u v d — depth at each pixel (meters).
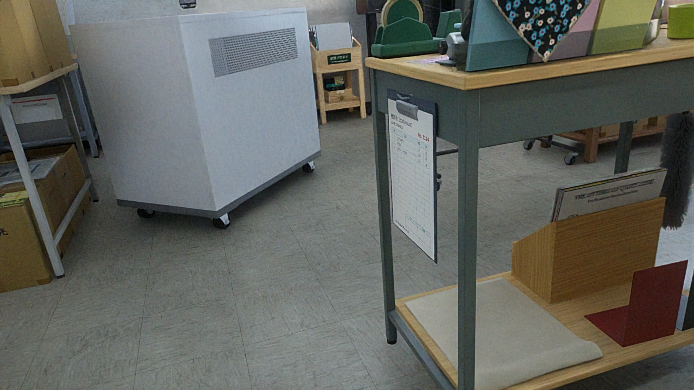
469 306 0.912
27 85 1.740
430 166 0.930
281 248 2.052
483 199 2.367
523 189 2.444
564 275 1.301
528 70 0.777
